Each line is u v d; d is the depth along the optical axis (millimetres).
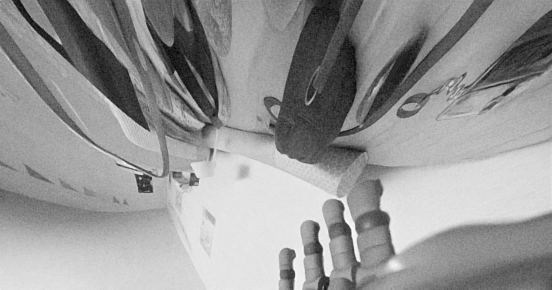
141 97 667
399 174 381
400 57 181
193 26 280
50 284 1575
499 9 174
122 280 1969
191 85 316
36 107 2116
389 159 335
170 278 2324
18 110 2112
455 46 188
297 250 827
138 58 174
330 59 182
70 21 344
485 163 325
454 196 341
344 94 213
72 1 216
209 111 365
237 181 1052
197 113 809
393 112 241
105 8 158
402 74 186
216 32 255
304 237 85
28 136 2199
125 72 383
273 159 553
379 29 188
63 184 2466
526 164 312
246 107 416
